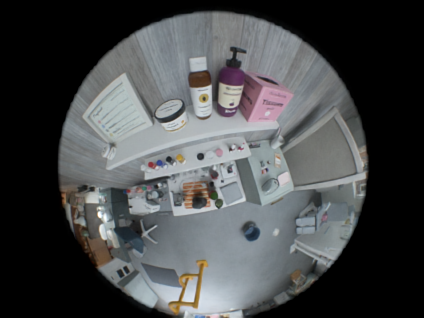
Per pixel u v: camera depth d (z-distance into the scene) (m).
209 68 0.144
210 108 0.199
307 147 0.423
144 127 0.222
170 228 1.393
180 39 0.052
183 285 0.640
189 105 0.257
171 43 0.055
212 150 0.511
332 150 0.216
